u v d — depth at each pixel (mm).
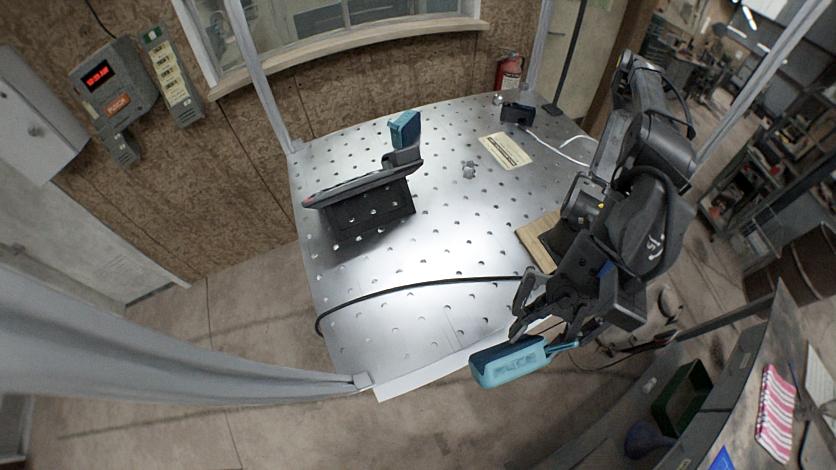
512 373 278
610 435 733
